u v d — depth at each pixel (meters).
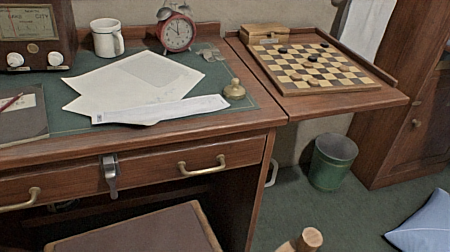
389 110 1.395
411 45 1.240
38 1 0.686
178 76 0.832
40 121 0.629
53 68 0.784
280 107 0.767
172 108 0.712
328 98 0.807
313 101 0.789
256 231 1.359
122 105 0.706
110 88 0.759
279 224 1.396
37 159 0.571
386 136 1.433
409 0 1.217
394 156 1.472
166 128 0.655
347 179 1.655
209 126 0.673
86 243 0.742
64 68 0.792
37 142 0.591
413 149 1.505
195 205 0.881
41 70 0.806
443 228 1.281
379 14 1.179
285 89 0.797
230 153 0.761
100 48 0.871
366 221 1.444
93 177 0.665
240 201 1.042
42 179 0.624
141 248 0.744
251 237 1.035
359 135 1.603
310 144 1.655
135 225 0.793
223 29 1.104
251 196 0.937
